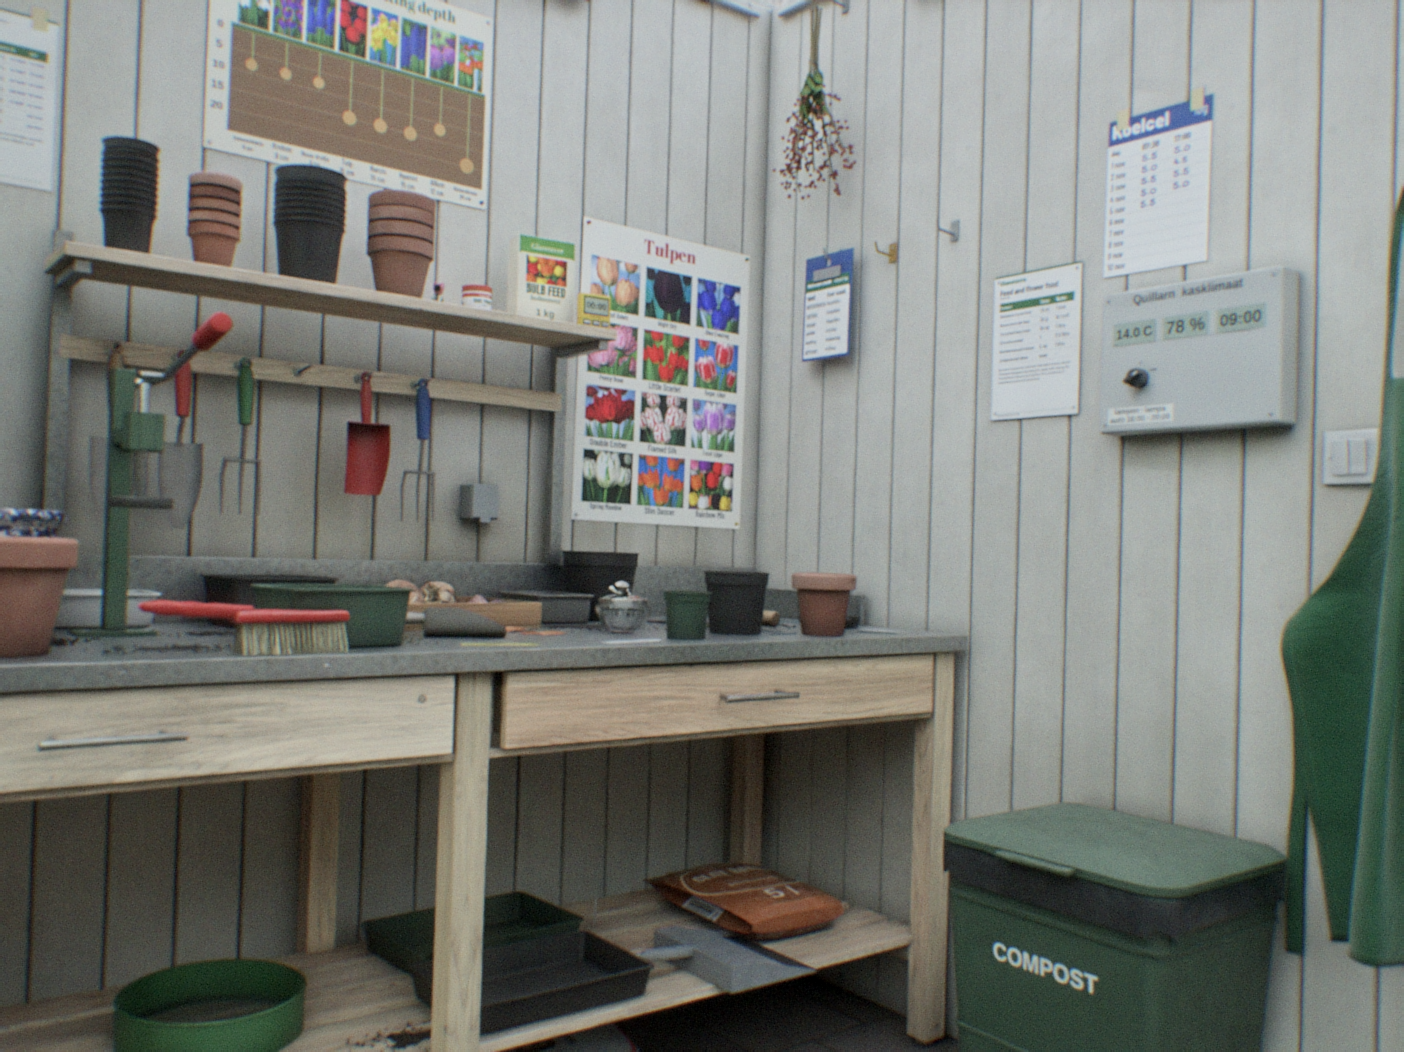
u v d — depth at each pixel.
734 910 2.433
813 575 2.338
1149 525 2.209
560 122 2.736
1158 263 2.211
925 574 2.634
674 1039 2.481
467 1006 1.837
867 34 2.841
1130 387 2.182
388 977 2.181
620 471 2.839
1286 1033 1.980
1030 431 2.427
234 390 2.299
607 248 2.813
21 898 2.083
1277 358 1.969
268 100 2.333
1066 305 2.363
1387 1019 1.858
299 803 2.379
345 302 2.225
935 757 2.485
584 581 2.571
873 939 2.476
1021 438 2.447
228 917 2.297
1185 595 2.148
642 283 2.875
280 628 1.668
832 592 2.345
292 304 2.259
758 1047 2.452
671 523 2.931
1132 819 2.092
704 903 2.552
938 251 2.636
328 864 2.315
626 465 2.849
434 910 2.415
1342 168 1.957
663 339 2.913
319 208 2.187
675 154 2.936
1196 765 2.120
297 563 2.339
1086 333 2.330
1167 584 2.177
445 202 2.564
